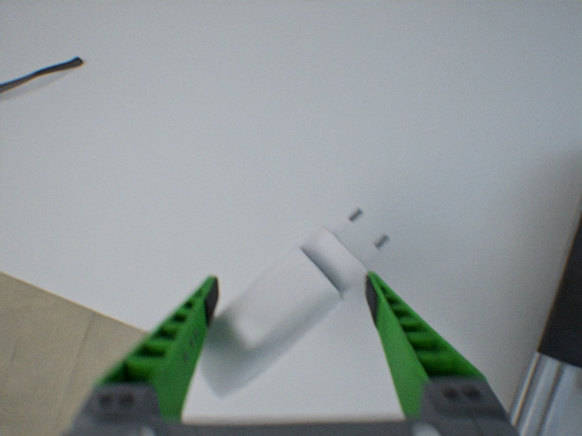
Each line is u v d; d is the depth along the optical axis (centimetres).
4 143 39.8
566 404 36.9
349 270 18.2
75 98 39.9
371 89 39.3
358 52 39.6
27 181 39.4
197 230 38.8
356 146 39.0
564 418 36.9
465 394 10.3
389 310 15.3
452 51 39.4
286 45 39.8
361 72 39.4
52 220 39.1
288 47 39.7
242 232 38.7
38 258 38.9
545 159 38.5
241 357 16.6
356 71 39.4
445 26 39.5
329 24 39.8
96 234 38.9
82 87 39.9
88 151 39.5
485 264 38.0
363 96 39.3
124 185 39.2
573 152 38.5
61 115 39.8
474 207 38.3
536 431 34.5
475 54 39.3
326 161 38.9
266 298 17.1
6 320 38.5
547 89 38.9
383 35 39.6
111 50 40.1
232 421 8.8
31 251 39.0
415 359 11.9
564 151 38.5
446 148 38.8
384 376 37.5
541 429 34.3
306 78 39.5
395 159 38.8
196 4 40.2
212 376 16.6
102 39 40.2
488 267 37.9
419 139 38.9
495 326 37.6
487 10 39.6
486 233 38.2
